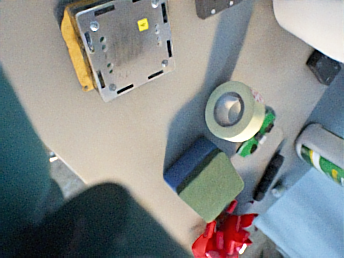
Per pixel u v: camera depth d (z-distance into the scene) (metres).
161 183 0.339
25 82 0.205
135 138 0.285
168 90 0.279
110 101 0.250
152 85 0.266
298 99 0.417
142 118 0.277
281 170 0.496
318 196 0.892
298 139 0.466
